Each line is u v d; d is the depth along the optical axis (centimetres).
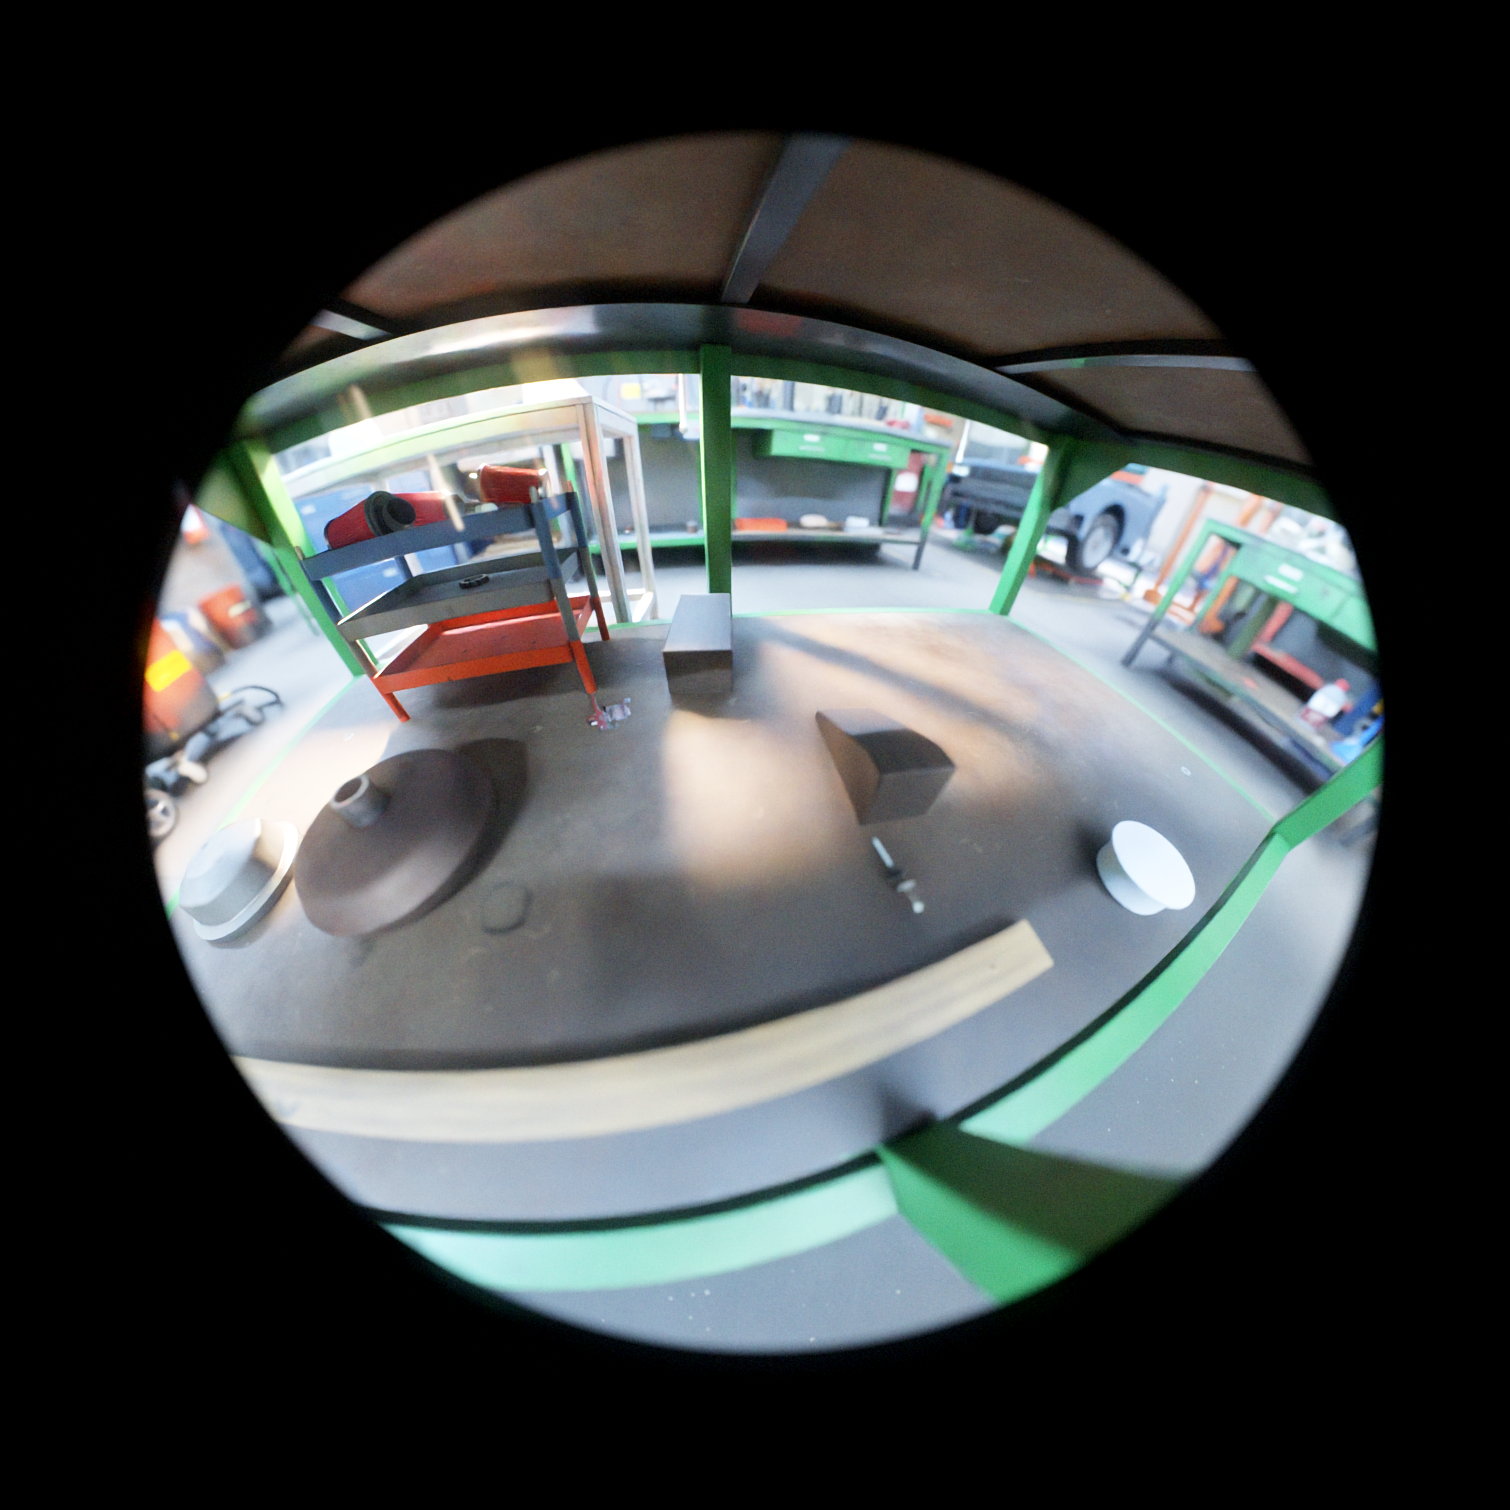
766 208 15.1
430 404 128.0
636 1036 24.0
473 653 56.2
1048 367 35.4
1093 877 35.2
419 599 51.1
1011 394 51.4
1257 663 188.7
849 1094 21.4
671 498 210.7
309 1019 18.2
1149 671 138.0
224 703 89.6
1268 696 87.5
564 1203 14.2
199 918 18.0
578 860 36.0
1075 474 72.0
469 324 26.2
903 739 40.4
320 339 18.2
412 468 78.4
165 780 51.2
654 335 41.2
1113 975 26.3
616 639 76.9
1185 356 18.1
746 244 20.1
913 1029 23.7
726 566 77.9
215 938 18.5
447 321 24.4
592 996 26.0
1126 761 52.0
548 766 46.3
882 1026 24.0
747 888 34.9
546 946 28.7
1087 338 26.1
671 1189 16.0
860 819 40.7
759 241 19.6
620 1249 12.7
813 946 30.6
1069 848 38.5
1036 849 38.6
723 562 77.0
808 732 54.2
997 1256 6.7
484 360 38.7
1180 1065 29.5
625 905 32.7
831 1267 19.7
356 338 21.7
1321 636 133.5
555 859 35.8
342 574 129.3
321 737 47.8
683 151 10.0
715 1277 18.8
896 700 62.1
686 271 26.7
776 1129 19.5
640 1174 16.5
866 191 13.4
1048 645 90.1
